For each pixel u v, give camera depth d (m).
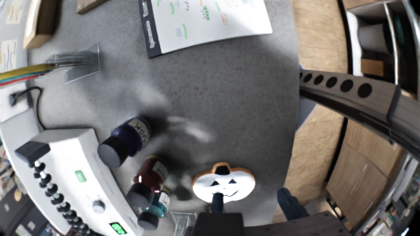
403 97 0.103
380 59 0.643
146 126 0.178
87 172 0.172
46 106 0.199
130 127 0.148
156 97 0.180
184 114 0.185
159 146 0.202
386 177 0.375
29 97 0.191
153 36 0.150
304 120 0.832
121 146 0.127
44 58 0.165
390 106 0.145
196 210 0.243
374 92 0.212
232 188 0.206
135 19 0.150
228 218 0.081
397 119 0.120
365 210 0.485
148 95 0.180
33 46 0.131
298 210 0.106
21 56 0.138
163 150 0.203
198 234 0.066
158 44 0.153
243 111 0.180
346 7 0.603
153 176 0.163
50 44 0.157
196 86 0.173
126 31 0.155
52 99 0.192
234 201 0.230
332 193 1.056
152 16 0.142
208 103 0.179
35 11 0.085
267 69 0.162
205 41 0.150
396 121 0.123
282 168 0.204
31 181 0.157
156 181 0.163
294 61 0.156
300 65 0.731
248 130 0.187
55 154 0.144
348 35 0.770
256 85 0.169
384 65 0.478
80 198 0.172
